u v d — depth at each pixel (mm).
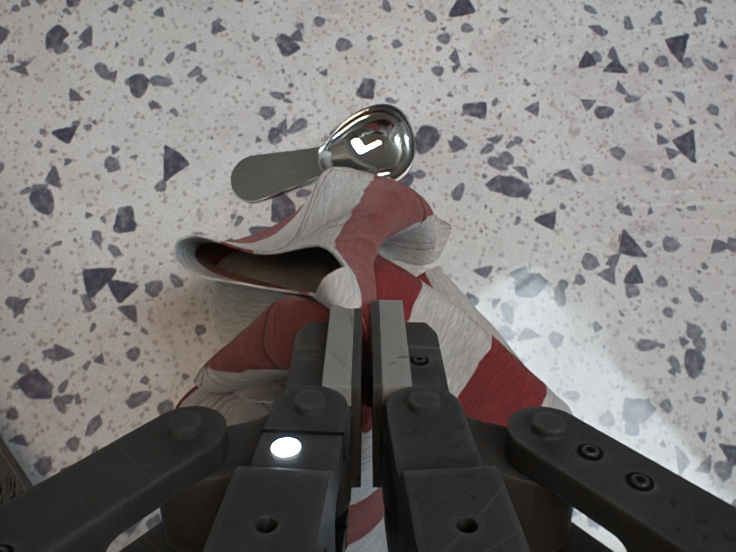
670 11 361
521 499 94
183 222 321
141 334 307
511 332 314
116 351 305
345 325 127
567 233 327
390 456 95
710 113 346
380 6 355
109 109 335
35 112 333
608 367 311
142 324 309
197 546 96
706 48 356
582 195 332
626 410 306
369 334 132
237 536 69
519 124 340
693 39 357
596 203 331
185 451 90
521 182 333
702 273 324
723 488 299
